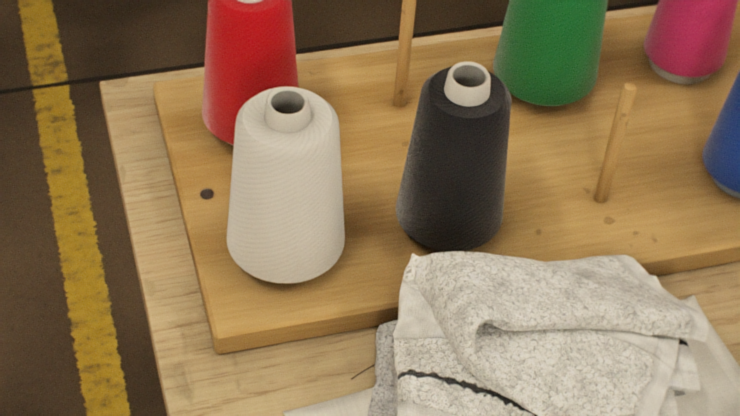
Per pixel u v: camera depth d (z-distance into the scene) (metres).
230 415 0.736
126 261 1.824
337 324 0.767
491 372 0.679
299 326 0.759
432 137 0.729
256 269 0.756
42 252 1.826
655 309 0.725
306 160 0.699
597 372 0.703
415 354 0.706
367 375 0.757
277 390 0.748
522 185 0.830
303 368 0.758
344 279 0.777
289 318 0.757
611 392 0.701
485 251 0.795
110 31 2.110
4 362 1.712
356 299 0.768
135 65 2.064
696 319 0.735
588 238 0.805
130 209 0.826
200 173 0.823
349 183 0.824
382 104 0.868
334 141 0.708
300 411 0.739
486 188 0.751
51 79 2.036
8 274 1.800
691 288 0.808
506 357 0.693
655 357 0.718
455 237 0.772
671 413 0.720
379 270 0.782
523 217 0.813
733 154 0.806
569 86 0.851
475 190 0.749
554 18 0.814
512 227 0.808
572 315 0.703
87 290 1.790
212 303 0.761
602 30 0.842
